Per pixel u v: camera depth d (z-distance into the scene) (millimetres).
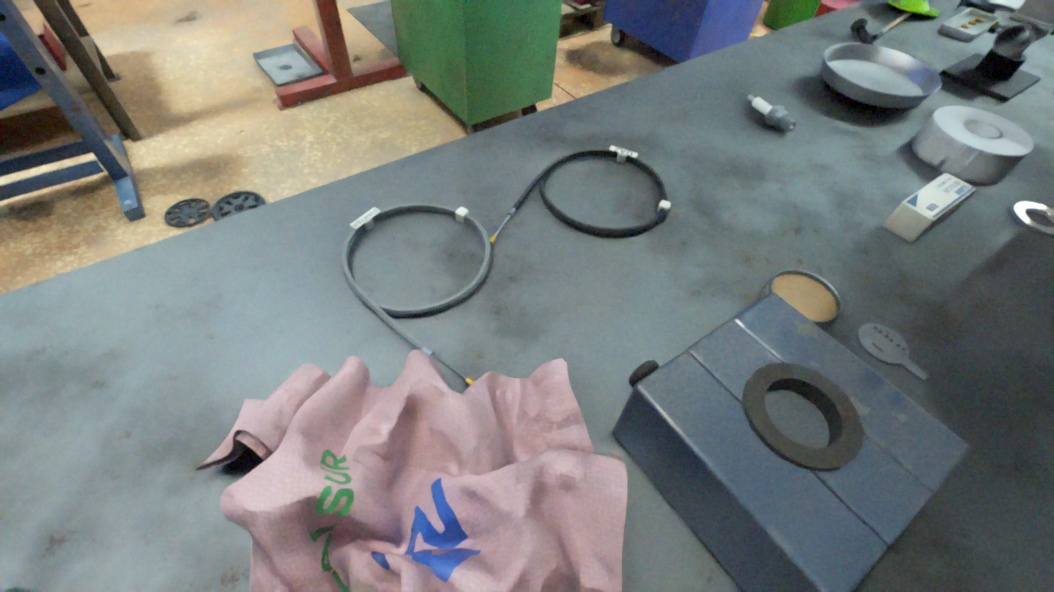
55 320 366
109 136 1871
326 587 242
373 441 269
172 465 302
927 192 462
